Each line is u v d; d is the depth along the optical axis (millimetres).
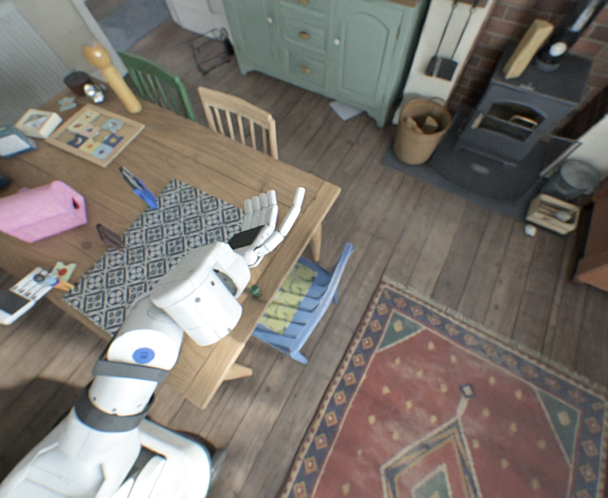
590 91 1867
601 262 1513
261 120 1242
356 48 1909
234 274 419
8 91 1982
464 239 1901
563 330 1653
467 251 1865
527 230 1885
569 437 1437
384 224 1958
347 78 2127
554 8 1652
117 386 369
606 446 1424
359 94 2194
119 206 1168
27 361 1624
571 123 2005
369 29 1773
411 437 1438
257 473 1392
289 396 1532
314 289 1309
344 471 1385
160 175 1232
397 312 1700
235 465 1406
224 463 1410
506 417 1471
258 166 1244
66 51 2247
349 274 1811
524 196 2031
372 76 2014
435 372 1560
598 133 1725
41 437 1473
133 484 1024
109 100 1435
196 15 2751
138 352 359
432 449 1417
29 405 1534
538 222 1910
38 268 993
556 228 1879
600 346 1616
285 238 1095
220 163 1255
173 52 2797
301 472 1385
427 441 1431
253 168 1240
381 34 1761
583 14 1446
